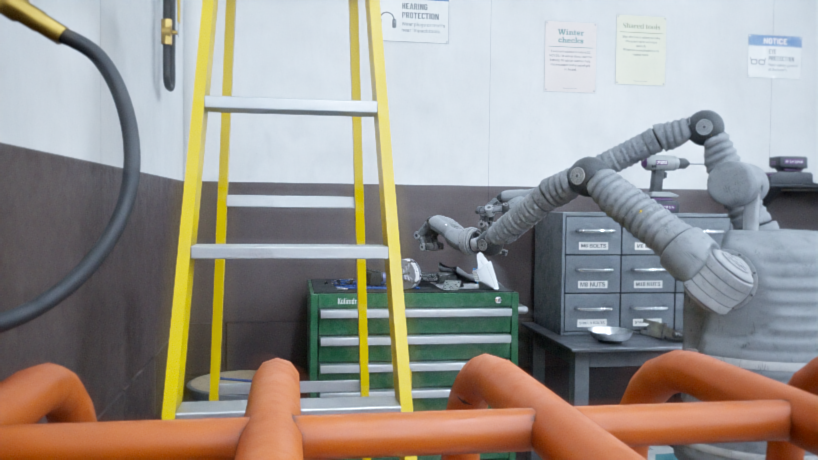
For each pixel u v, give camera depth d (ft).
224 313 9.211
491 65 9.627
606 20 9.850
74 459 1.747
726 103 10.167
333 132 9.338
